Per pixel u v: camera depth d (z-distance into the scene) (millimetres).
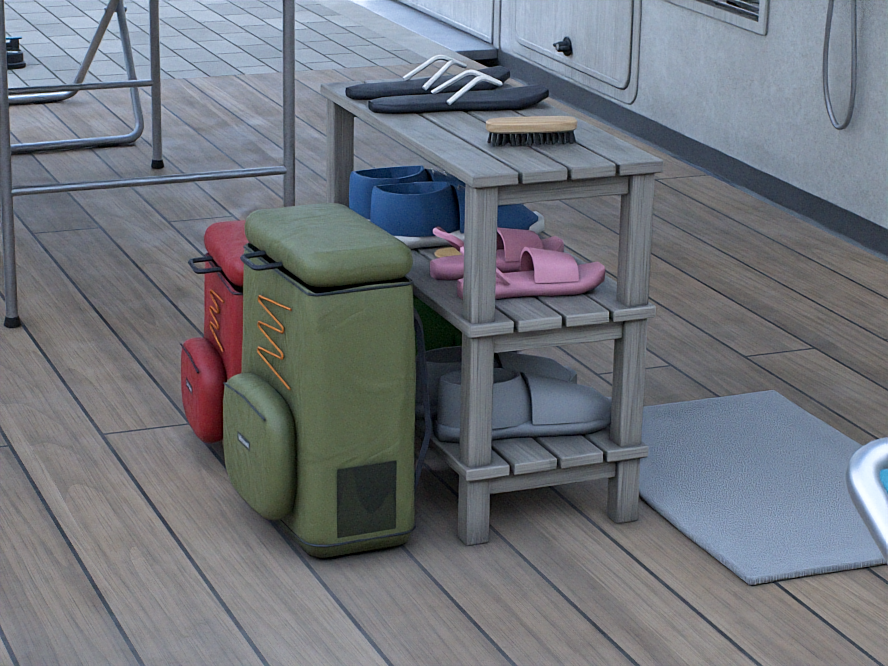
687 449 3478
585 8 5993
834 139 4916
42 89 4988
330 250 2948
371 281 2971
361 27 6876
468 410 3060
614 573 3043
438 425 3174
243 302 3175
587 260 4488
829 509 3258
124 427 3542
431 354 3285
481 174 2946
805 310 4195
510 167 3003
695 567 3067
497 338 3048
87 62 5624
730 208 4894
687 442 3507
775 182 5173
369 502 3051
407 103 3288
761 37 5165
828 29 4808
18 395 3674
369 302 2975
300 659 2780
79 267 4377
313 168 5170
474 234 2978
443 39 6713
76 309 4121
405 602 2943
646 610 2933
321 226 3052
